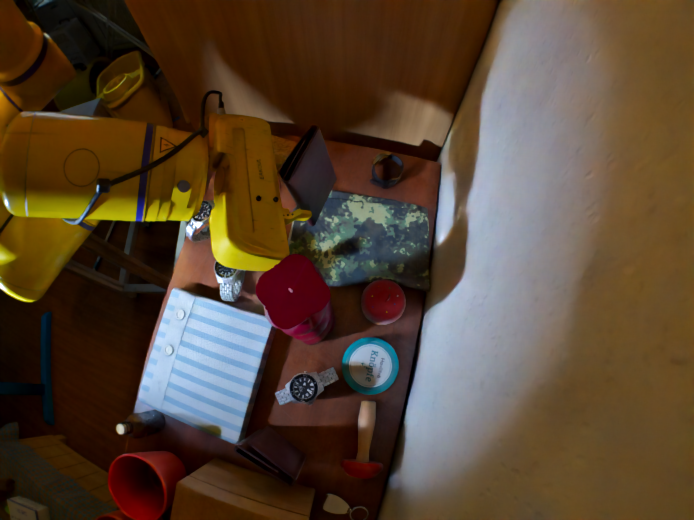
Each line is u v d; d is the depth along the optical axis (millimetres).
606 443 83
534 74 202
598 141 122
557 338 139
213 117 341
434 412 311
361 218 538
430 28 363
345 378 434
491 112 312
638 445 68
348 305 497
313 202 399
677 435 54
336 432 438
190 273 518
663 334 72
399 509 313
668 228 76
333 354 474
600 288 113
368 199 551
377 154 585
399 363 468
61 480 775
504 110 270
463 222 370
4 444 754
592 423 95
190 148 260
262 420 444
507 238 231
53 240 279
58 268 306
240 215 307
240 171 325
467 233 345
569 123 151
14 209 181
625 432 76
